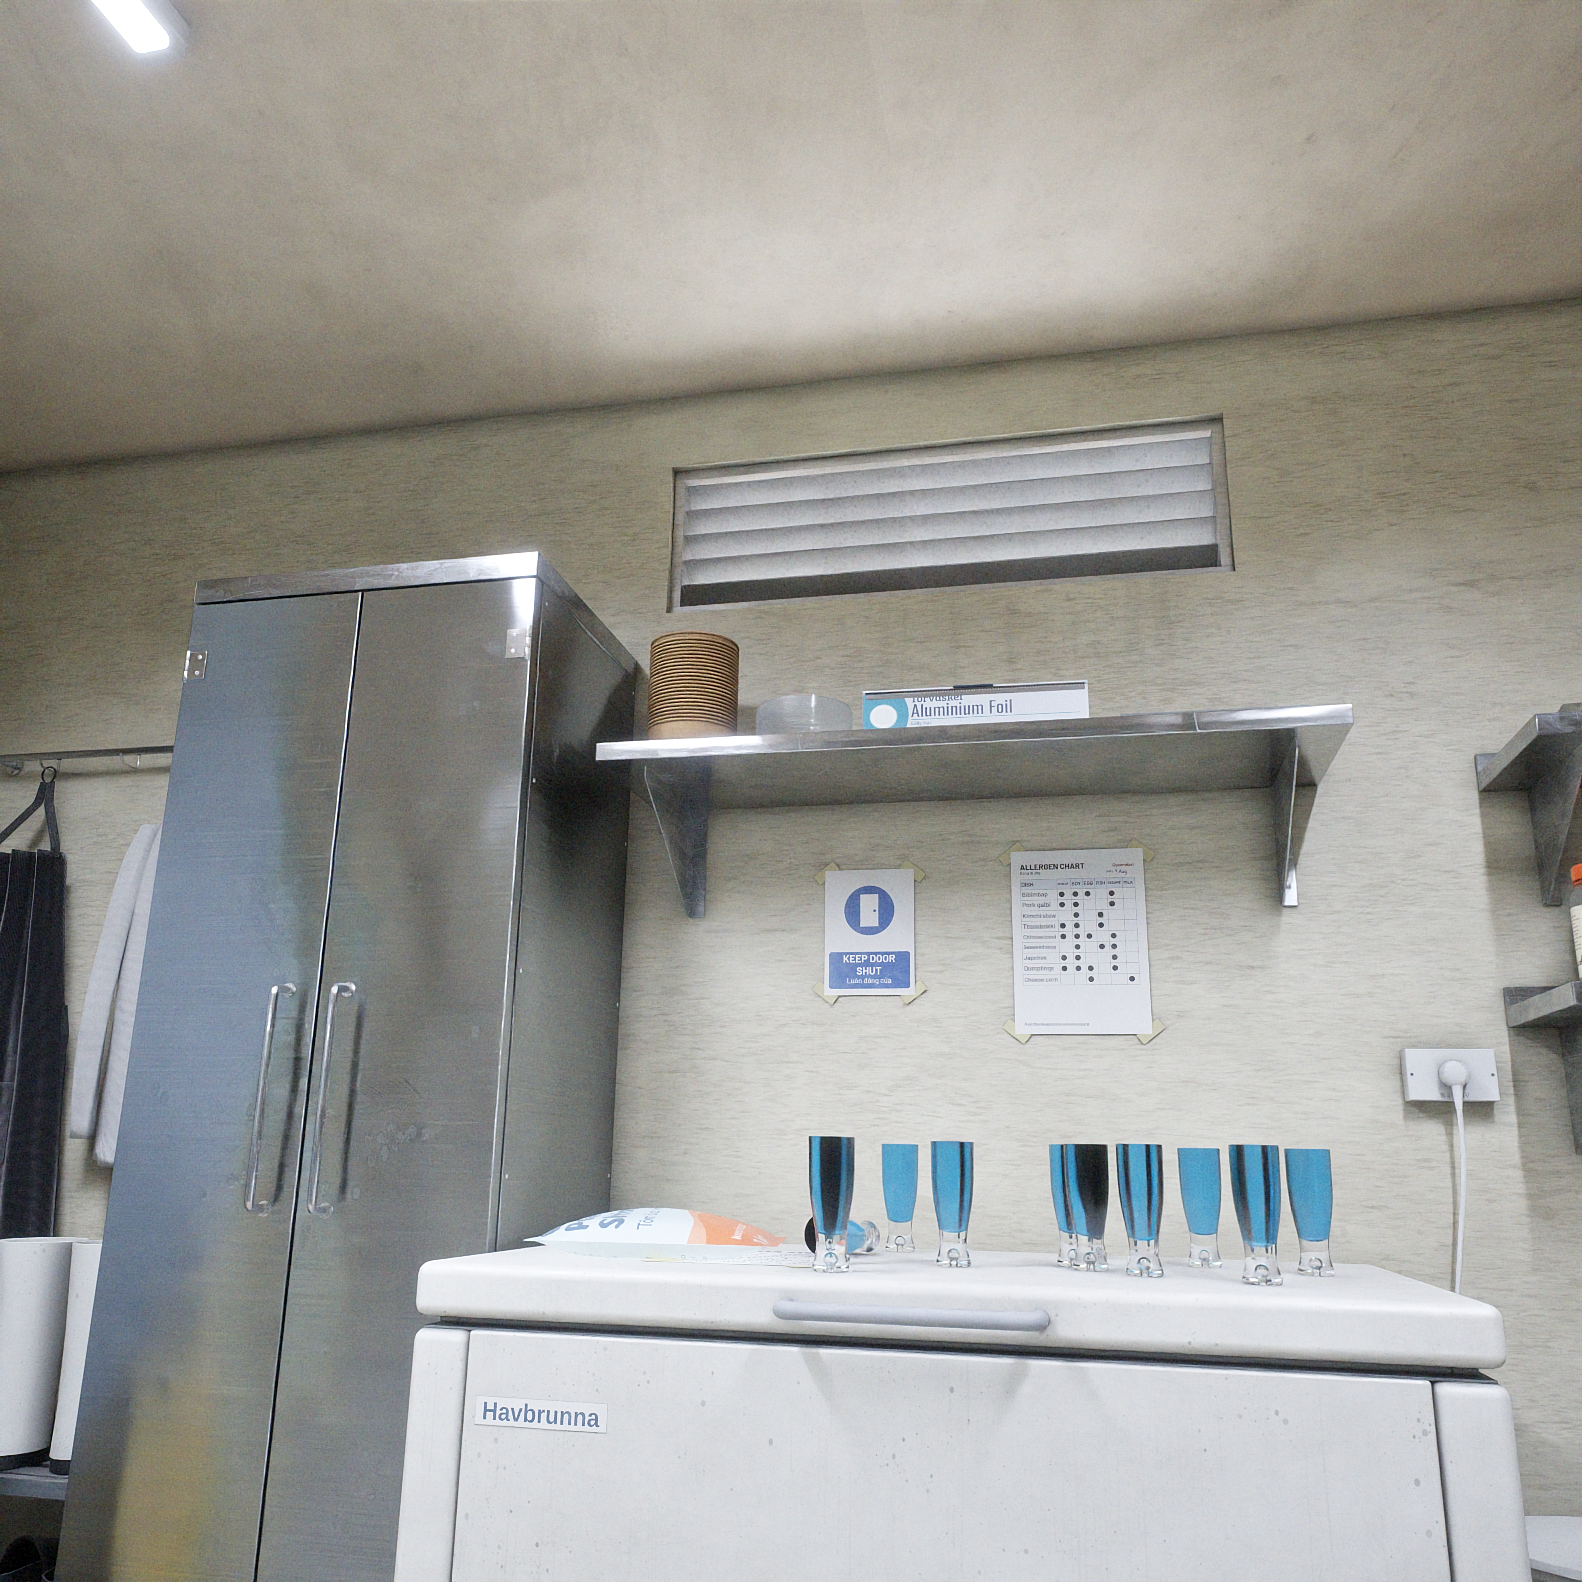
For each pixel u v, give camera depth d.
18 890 2.545
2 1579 2.024
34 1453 2.104
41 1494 1.996
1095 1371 1.339
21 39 1.806
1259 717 1.879
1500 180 2.002
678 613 2.490
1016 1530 1.318
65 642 2.798
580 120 1.925
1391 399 2.289
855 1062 2.199
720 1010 2.274
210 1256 1.862
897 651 2.372
